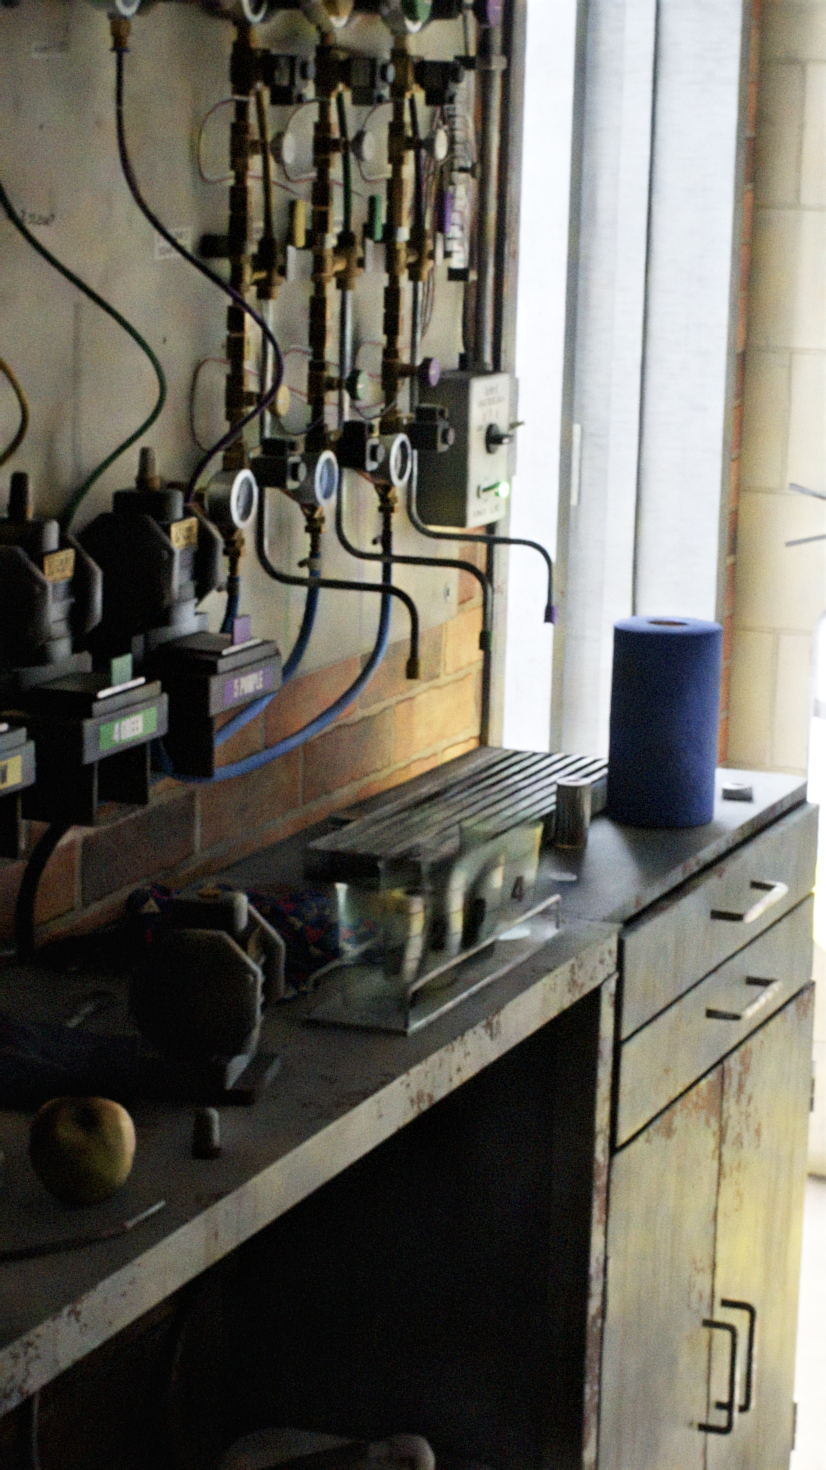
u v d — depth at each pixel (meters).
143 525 2.894
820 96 4.904
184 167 3.100
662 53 4.834
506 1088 3.152
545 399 4.931
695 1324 3.450
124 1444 3.351
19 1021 2.593
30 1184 2.319
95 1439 3.288
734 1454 3.643
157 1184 2.326
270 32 3.246
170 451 3.129
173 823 3.321
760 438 5.018
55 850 3.092
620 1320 3.204
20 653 2.695
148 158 3.031
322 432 3.337
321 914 2.897
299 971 2.825
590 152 4.896
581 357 4.950
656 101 4.849
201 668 2.888
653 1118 3.259
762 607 5.059
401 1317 3.229
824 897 4.314
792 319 4.972
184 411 3.149
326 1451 2.972
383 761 3.820
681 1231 3.369
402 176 3.483
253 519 3.316
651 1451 3.344
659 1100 3.255
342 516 3.427
